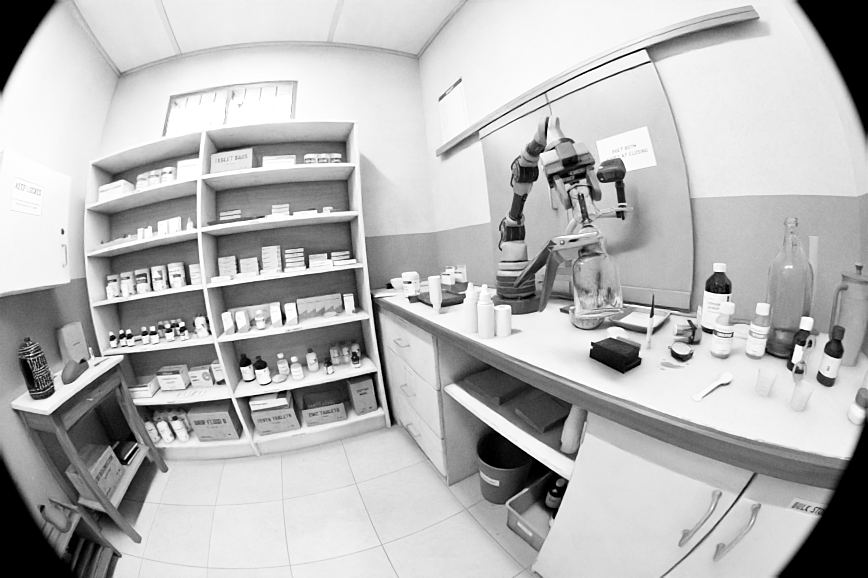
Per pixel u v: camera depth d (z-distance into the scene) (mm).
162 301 1053
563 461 465
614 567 214
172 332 964
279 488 918
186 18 567
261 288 1370
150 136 885
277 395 1276
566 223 891
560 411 633
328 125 1266
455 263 1707
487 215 1355
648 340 406
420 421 1140
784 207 195
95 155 624
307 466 1121
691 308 512
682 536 123
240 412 1089
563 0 574
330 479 1042
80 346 492
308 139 1389
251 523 648
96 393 432
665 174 513
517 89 979
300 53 1294
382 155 1665
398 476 1087
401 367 1267
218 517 607
